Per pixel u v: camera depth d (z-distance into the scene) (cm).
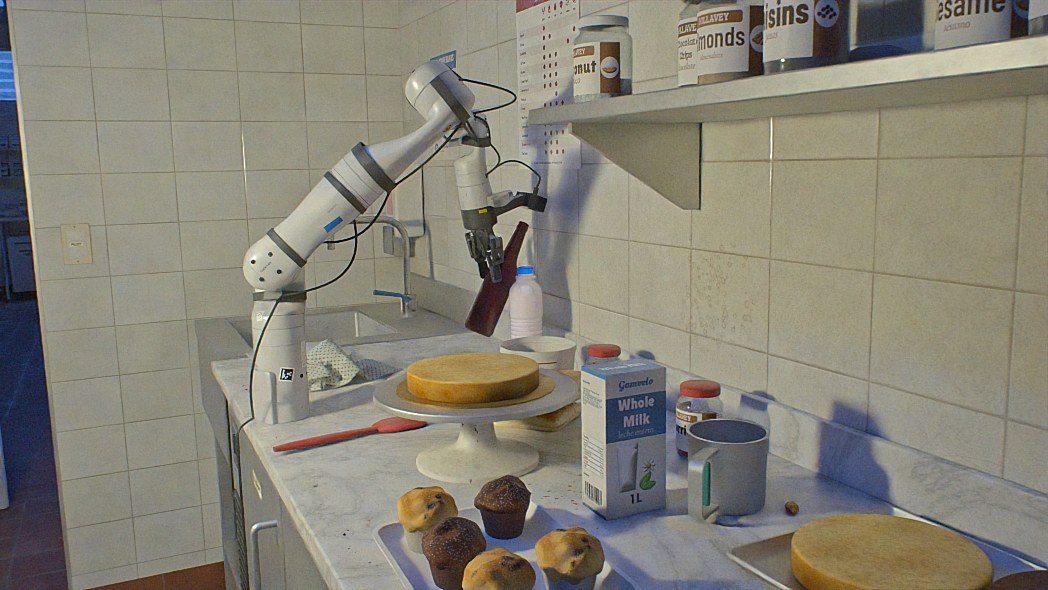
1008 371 98.6
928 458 107.2
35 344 690.4
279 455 137.4
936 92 86.4
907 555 90.9
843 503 113.7
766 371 135.6
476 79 228.8
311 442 139.9
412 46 272.2
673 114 117.2
